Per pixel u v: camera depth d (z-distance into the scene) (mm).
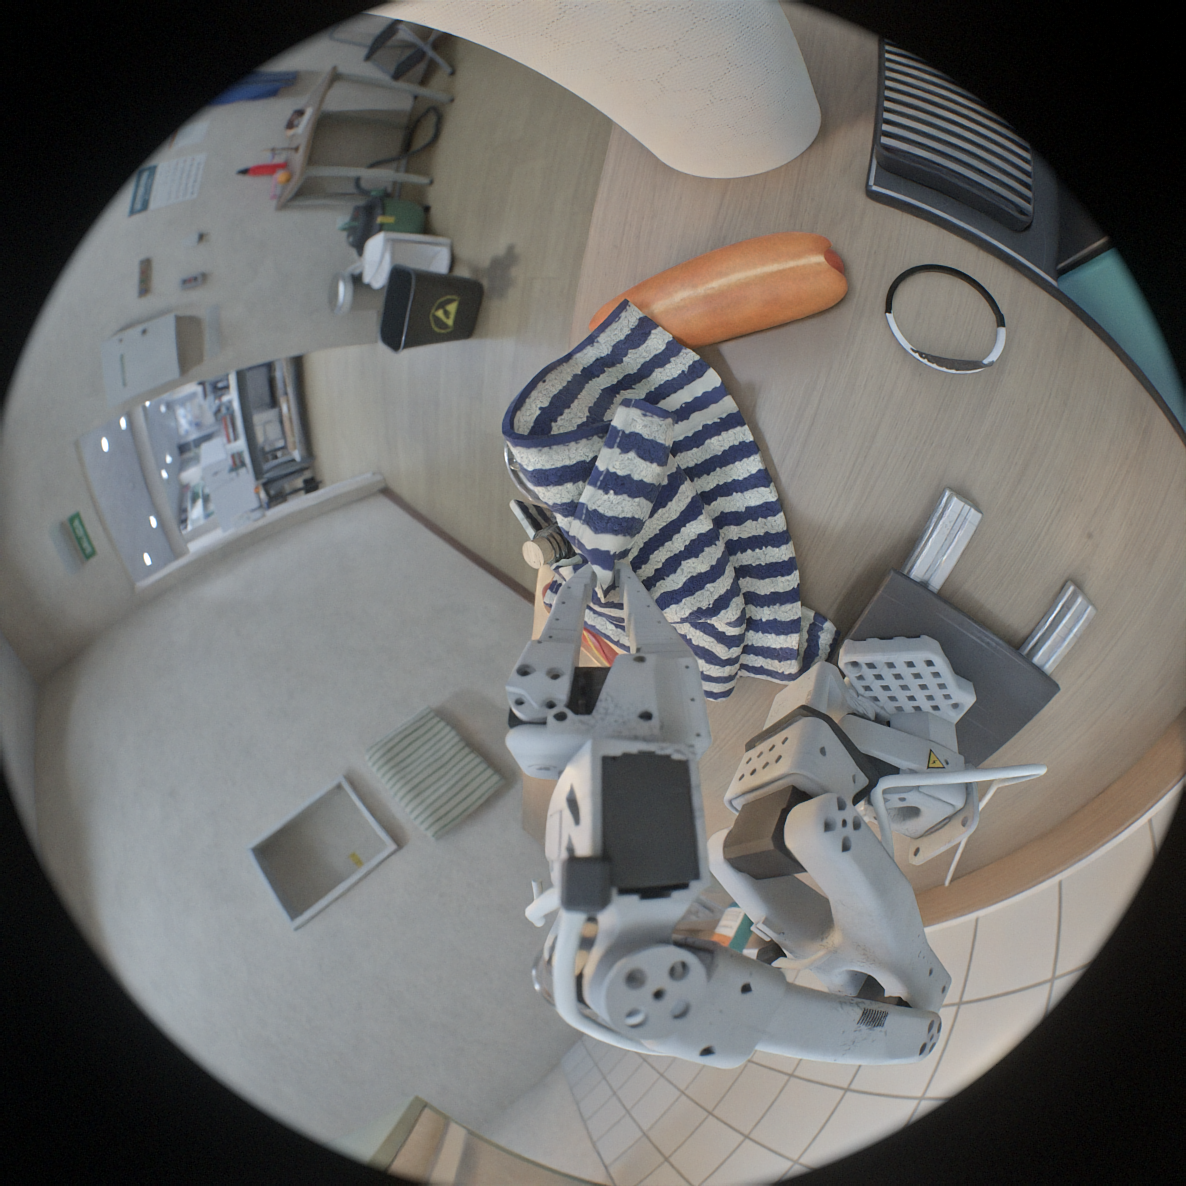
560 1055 452
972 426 105
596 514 153
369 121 610
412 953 628
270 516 1874
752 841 103
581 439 145
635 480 146
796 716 134
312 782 940
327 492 2210
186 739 808
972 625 123
